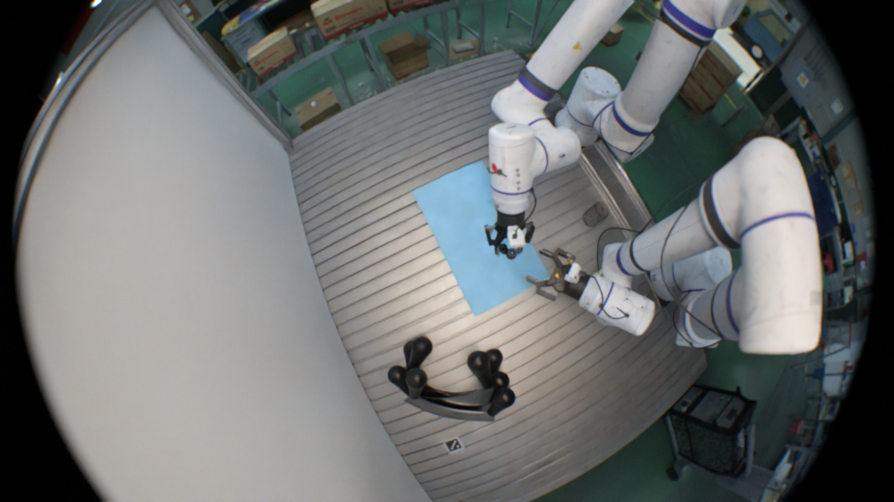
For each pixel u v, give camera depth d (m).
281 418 0.379
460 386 0.768
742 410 0.565
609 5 0.303
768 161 0.129
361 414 0.669
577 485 1.197
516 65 1.115
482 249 0.878
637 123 0.571
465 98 1.062
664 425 1.233
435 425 0.735
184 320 0.276
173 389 0.189
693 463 0.854
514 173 0.519
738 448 0.465
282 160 0.976
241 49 2.337
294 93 2.331
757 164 0.146
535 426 0.717
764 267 0.132
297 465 0.326
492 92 1.064
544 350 0.779
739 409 0.600
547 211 0.901
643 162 1.826
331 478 0.376
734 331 0.208
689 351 0.700
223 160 0.546
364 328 0.844
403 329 0.830
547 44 0.441
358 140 1.042
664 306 0.735
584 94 0.713
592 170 0.905
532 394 0.741
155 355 0.186
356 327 0.841
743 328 0.152
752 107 2.018
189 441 0.161
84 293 0.087
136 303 0.185
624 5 0.293
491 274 0.854
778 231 0.116
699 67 1.477
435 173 0.970
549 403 0.726
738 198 0.190
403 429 0.746
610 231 0.875
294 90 2.347
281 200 0.847
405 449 0.713
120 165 0.187
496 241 0.708
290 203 0.915
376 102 1.095
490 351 0.749
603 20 0.336
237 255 0.500
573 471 0.635
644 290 0.794
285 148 1.030
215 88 0.547
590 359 0.753
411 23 2.519
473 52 2.264
